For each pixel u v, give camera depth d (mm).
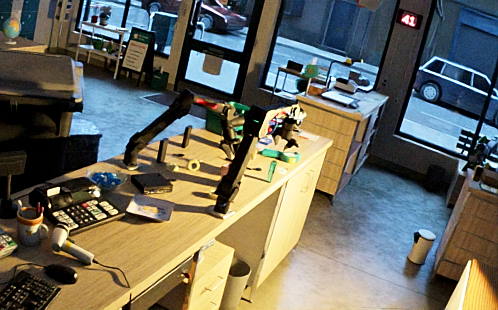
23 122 2593
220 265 2242
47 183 1890
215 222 1970
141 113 6207
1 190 2787
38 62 2923
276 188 2554
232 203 2174
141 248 1655
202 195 2176
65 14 7521
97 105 6093
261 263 2957
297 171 2854
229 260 2345
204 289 2153
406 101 6324
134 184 2091
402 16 5941
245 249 3011
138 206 1908
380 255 4083
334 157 4776
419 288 3669
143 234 1745
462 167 5760
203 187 2258
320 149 3255
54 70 2878
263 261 2949
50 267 1361
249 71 7038
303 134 3494
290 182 2853
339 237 4245
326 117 4723
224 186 2023
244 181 2441
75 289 1343
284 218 3048
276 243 3099
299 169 2883
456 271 3668
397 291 3566
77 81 2908
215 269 2196
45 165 2751
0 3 6275
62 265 1375
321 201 4917
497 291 2237
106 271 1473
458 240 3616
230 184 2017
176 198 2085
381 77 6289
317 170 3477
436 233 4799
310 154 3101
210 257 2232
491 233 3488
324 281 3505
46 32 8030
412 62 6072
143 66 7346
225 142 2450
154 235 1759
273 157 2880
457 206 3895
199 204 2086
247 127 2012
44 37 8032
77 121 4380
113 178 1977
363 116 4611
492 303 2111
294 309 3096
